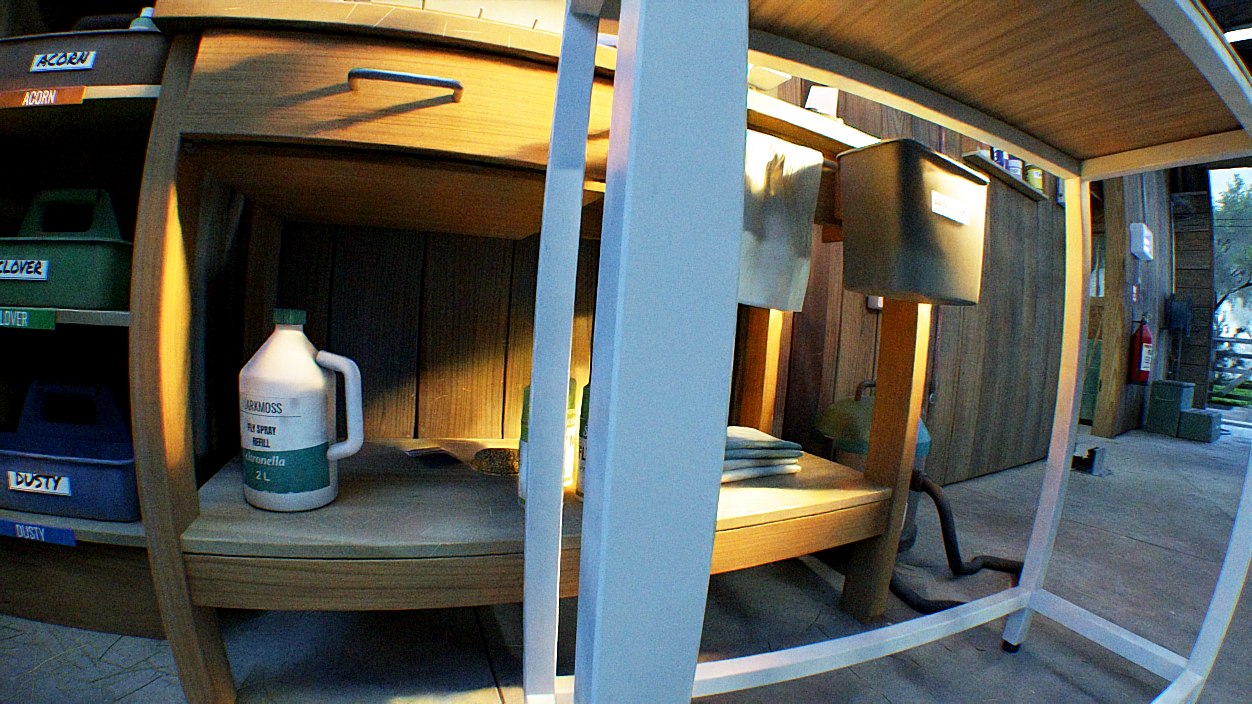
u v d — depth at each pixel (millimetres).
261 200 654
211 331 790
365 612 800
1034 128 601
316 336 917
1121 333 2706
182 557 426
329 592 499
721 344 142
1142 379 2718
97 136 597
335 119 447
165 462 413
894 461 860
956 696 623
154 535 406
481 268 1040
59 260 479
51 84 438
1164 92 389
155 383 405
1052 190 2067
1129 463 2042
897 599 961
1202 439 2522
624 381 136
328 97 442
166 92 380
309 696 555
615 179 149
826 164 643
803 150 620
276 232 821
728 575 1095
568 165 471
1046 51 412
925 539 1284
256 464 538
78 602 492
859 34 485
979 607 671
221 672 472
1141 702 482
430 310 1006
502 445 1016
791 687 694
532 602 490
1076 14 334
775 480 898
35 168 600
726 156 139
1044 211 2026
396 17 448
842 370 1468
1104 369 2828
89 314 493
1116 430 2823
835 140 691
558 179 470
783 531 754
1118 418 2822
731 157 139
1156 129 474
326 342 927
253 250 776
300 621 725
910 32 457
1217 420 2558
